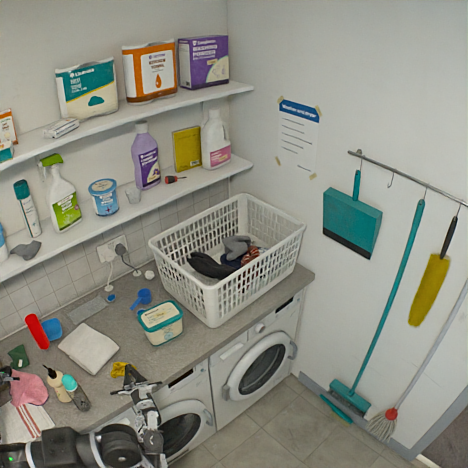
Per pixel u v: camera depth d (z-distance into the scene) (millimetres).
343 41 1125
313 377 2117
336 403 2012
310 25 1191
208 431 1851
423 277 1270
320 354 1971
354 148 1300
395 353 1522
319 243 1648
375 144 1222
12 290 1323
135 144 1367
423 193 1146
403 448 1673
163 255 1435
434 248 1188
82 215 1332
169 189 1475
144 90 1227
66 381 1021
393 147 1169
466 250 1082
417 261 1268
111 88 1144
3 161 910
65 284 1511
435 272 1123
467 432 1736
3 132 972
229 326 1476
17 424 1030
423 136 1060
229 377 1676
